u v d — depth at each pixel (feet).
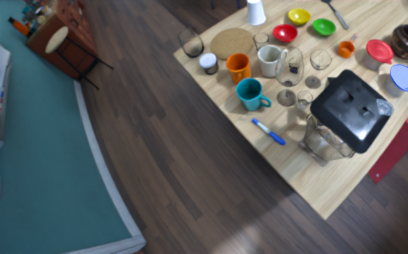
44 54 3.786
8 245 0.977
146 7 6.980
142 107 5.263
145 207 4.335
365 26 2.552
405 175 4.567
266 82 2.210
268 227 4.245
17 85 2.371
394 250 3.949
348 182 1.847
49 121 3.191
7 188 1.377
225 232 4.199
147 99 5.350
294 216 4.323
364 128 1.029
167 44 6.065
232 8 6.586
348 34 2.480
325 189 1.830
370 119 1.046
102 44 6.359
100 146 4.863
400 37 2.075
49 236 1.736
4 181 1.368
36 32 3.110
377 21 2.606
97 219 3.100
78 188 3.115
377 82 2.221
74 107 4.670
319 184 1.847
